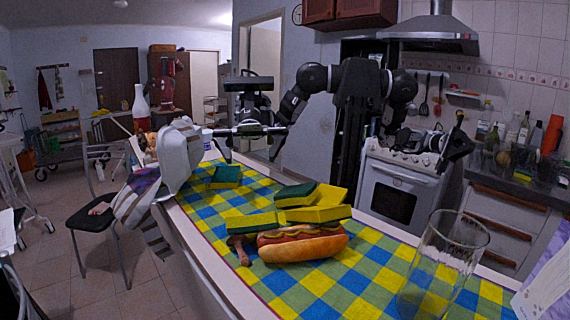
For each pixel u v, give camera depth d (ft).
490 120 3.921
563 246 0.508
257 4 8.511
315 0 5.248
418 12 4.433
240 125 1.637
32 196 6.050
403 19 4.762
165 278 4.007
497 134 3.329
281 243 1.058
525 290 0.642
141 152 2.718
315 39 6.927
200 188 1.841
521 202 2.137
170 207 1.535
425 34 3.316
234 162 2.460
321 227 1.154
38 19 7.180
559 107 2.749
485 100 3.910
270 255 1.027
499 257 2.426
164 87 7.219
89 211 3.436
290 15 7.405
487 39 3.509
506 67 3.384
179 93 15.212
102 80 12.337
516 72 3.258
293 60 7.861
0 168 2.977
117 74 12.961
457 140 1.552
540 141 2.977
